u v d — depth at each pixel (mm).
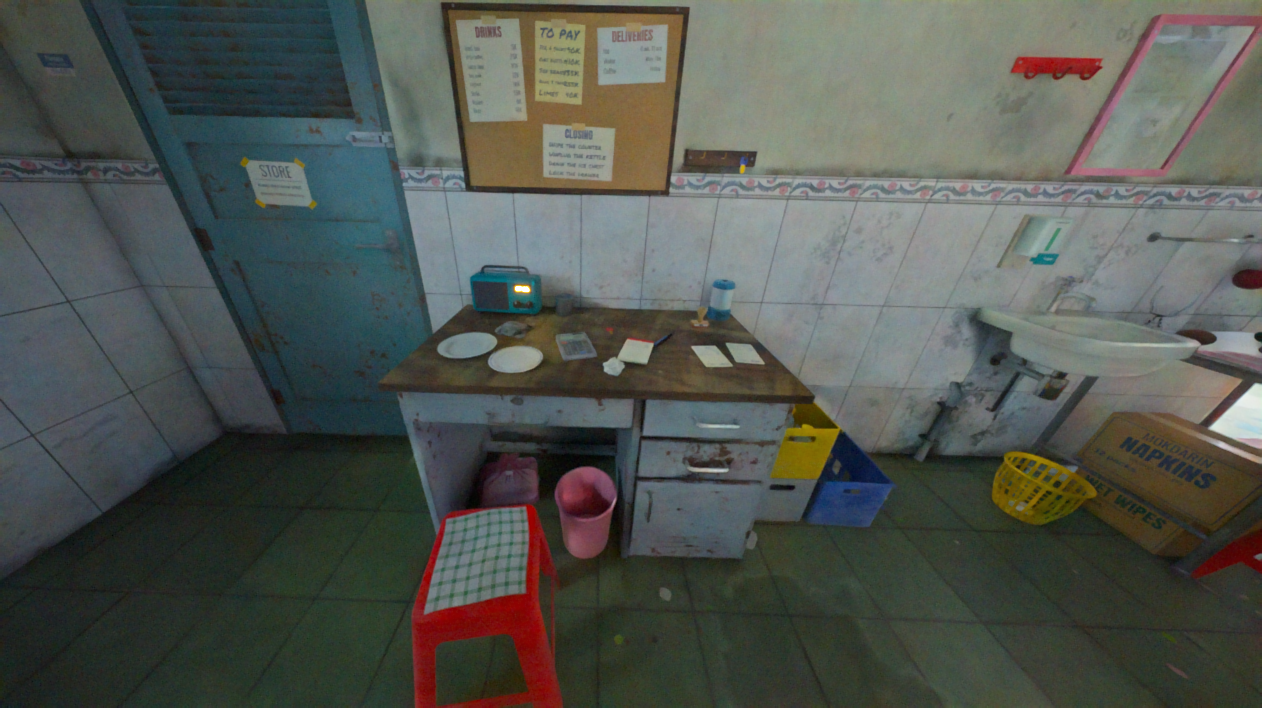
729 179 1121
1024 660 910
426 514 1272
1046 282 1251
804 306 1312
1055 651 930
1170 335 1065
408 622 958
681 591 1047
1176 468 1149
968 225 1170
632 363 911
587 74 998
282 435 1647
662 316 1252
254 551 1131
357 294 1346
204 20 995
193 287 1334
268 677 846
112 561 1092
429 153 1110
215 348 1452
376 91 1039
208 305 1365
